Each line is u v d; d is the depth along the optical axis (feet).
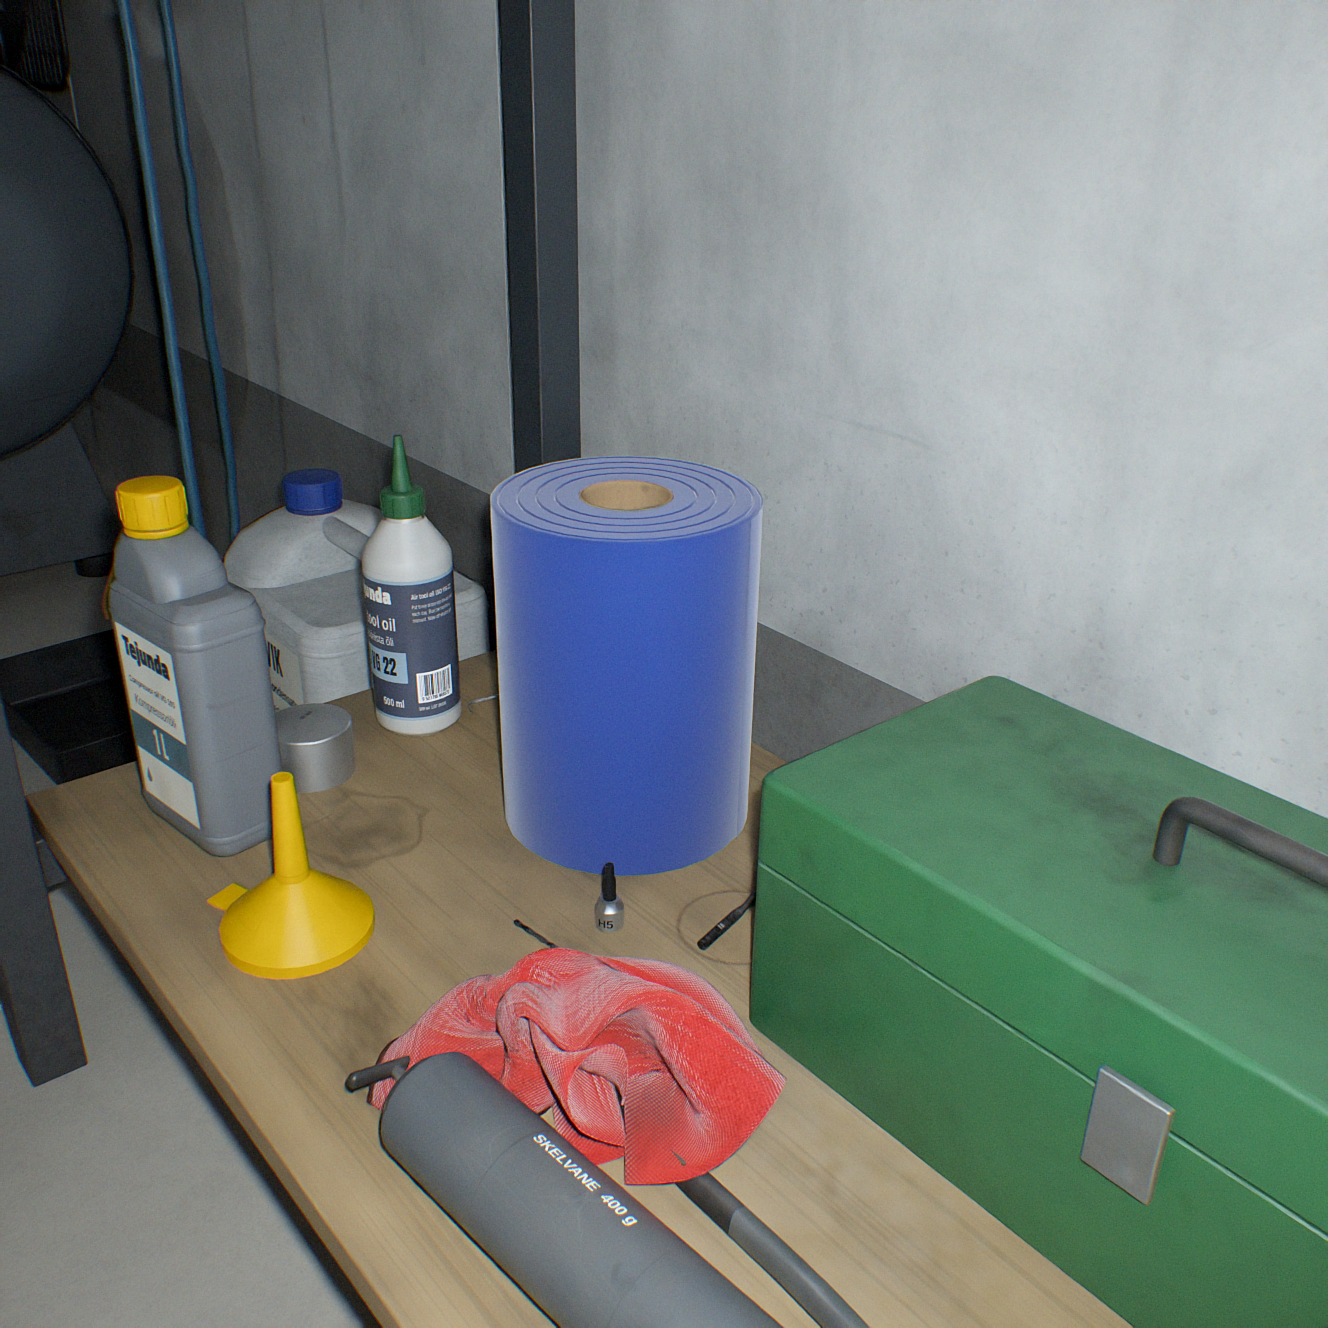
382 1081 2.161
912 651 2.943
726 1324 1.594
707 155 3.022
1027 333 2.484
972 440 2.653
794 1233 1.950
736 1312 1.614
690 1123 2.054
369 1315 2.630
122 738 4.368
